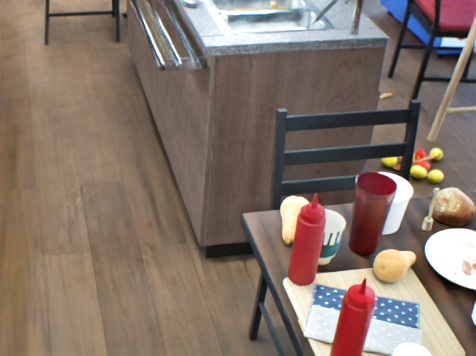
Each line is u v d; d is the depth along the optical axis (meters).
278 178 2.005
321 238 1.424
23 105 3.745
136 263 2.724
